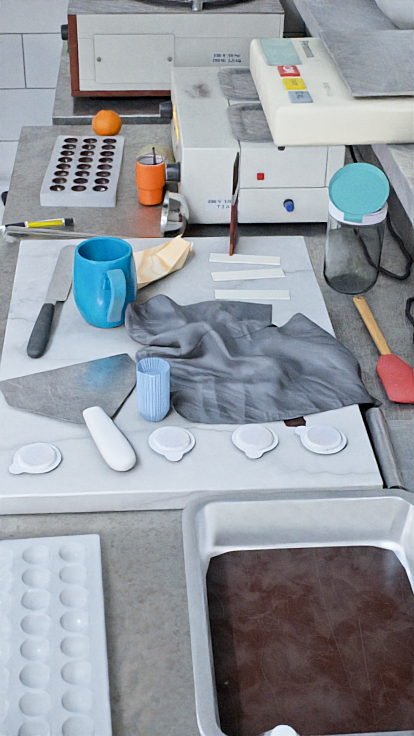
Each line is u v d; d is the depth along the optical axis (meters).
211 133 1.735
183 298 1.518
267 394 1.298
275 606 1.060
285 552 1.125
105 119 2.075
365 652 1.012
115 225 1.776
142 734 0.933
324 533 1.128
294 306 1.505
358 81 0.797
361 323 1.527
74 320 1.462
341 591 1.079
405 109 0.778
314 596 1.072
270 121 0.804
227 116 1.802
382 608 1.060
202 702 0.886
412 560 1.096
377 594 1.076
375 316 1.544
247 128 1.757
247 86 1.934
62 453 1.217
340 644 1.020
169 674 0.990
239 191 1.731
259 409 1.289
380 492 1.117
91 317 1.427
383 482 1.231
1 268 1.644
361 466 1.208
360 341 1.486
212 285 1.551
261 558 1.117
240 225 1.785
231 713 0.949
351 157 2.043
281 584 1.086
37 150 2.043
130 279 1.410
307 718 0.946
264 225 1.787
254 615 1.049
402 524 1.120
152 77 2.239
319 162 1.708
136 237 1.730
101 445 1.203
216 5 2.224
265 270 1.588
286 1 2.693
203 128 1.753
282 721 0.943
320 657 1.006
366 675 0.988
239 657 1.004
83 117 2.204
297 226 1.786
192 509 1.090
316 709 0.955
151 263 1.603
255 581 1.088
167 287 1.544
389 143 0.794
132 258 1.409
